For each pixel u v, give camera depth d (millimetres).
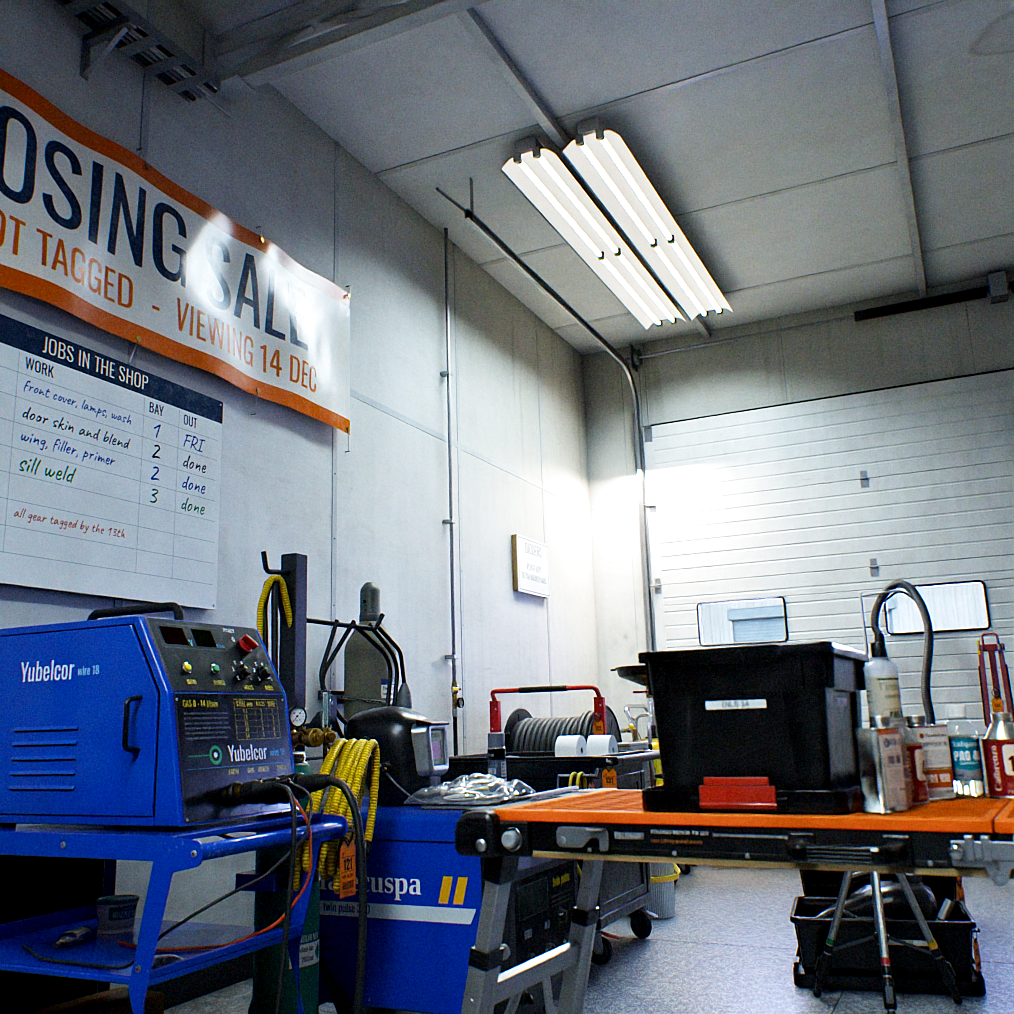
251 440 4006
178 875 3375
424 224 5627
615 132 4695
